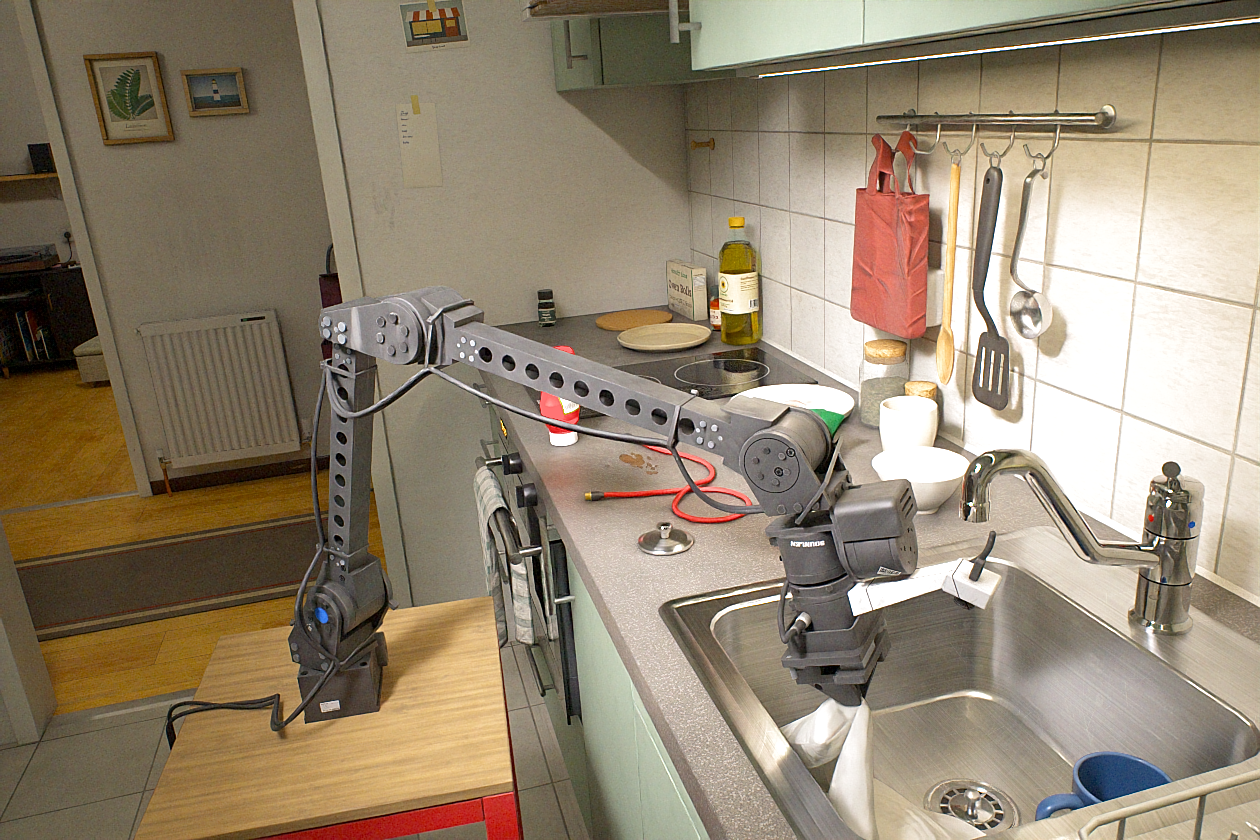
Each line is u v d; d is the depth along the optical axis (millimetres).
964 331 1358
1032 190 1082
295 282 3871
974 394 1282
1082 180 1092
